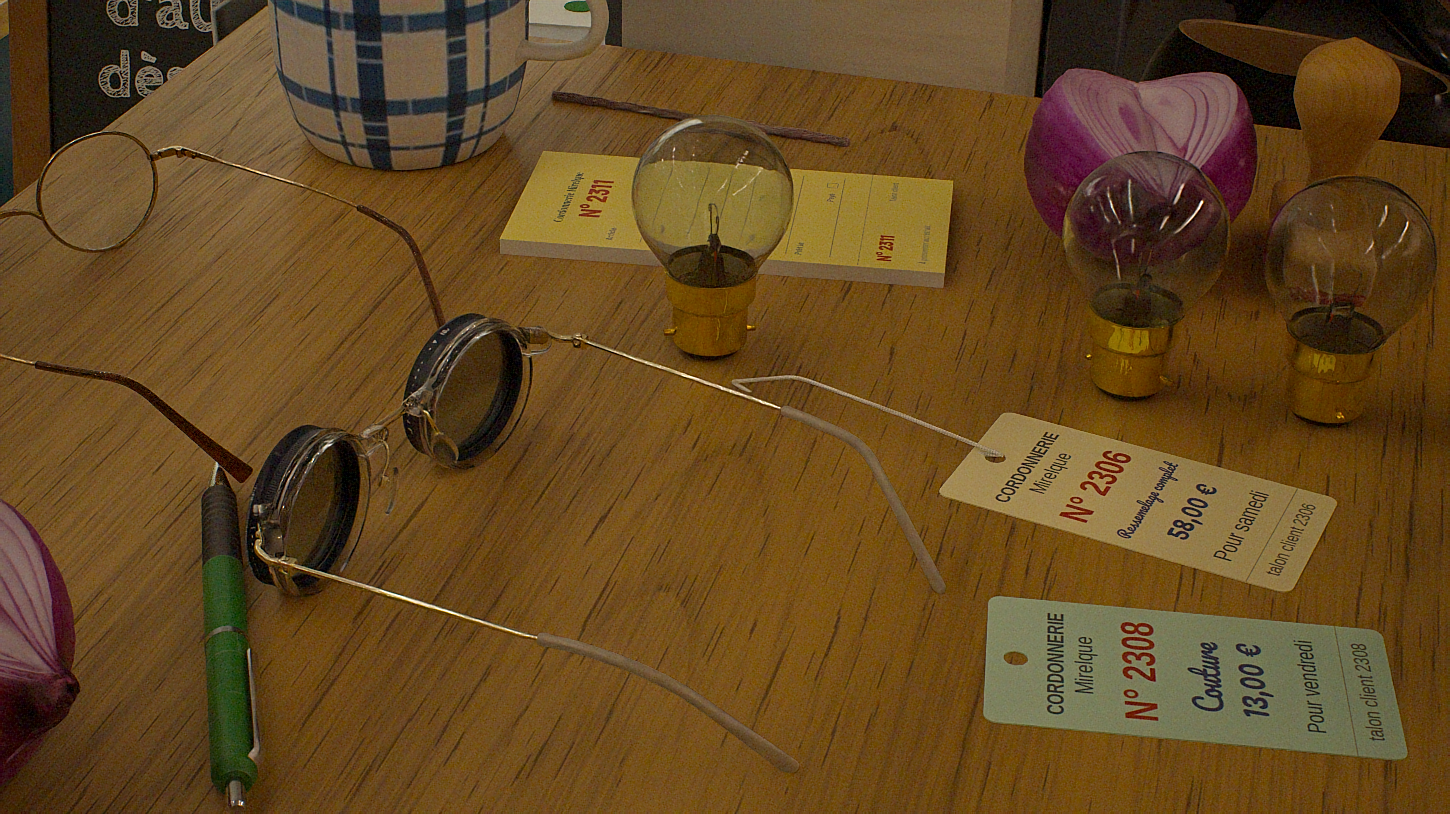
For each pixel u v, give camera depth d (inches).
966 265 27.86
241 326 26.04
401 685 20.20
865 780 19.20
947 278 27.53
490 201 29.16
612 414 24.48
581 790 19.00
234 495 22.40
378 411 24.42
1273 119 42.78
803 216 28.50
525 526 22.51
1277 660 20.80
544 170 29.56
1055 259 28.06
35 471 23.19
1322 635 21.16
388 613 21.16
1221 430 24.48
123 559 21.83
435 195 29.29
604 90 32.55
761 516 22.77
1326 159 26.93
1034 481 23.45
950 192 29.25
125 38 85.82
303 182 29.55
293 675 20.29
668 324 26.32
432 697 20.06
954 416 24.61
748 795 18.99
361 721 19.74
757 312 26.64
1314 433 24.47
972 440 24.17
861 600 21.52
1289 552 22.39
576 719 19.83
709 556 22.12
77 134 86.92
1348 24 54.47
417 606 19.48
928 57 33.08
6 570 18.21
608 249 27.62
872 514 22.85
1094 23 36.24
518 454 23.71
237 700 19.34
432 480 23.22
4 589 18.12
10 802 18.68
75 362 25.21
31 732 17.70
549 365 25.40
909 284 27.34
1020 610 21.41
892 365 25.58
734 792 19.02
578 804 18.84
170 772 19.07
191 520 22.46
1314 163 27.15
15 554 18.25
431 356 22.63
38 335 25.74
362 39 28.51
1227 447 24.17
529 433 24.09
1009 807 18.93
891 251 27.69
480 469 23.43
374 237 28.16
